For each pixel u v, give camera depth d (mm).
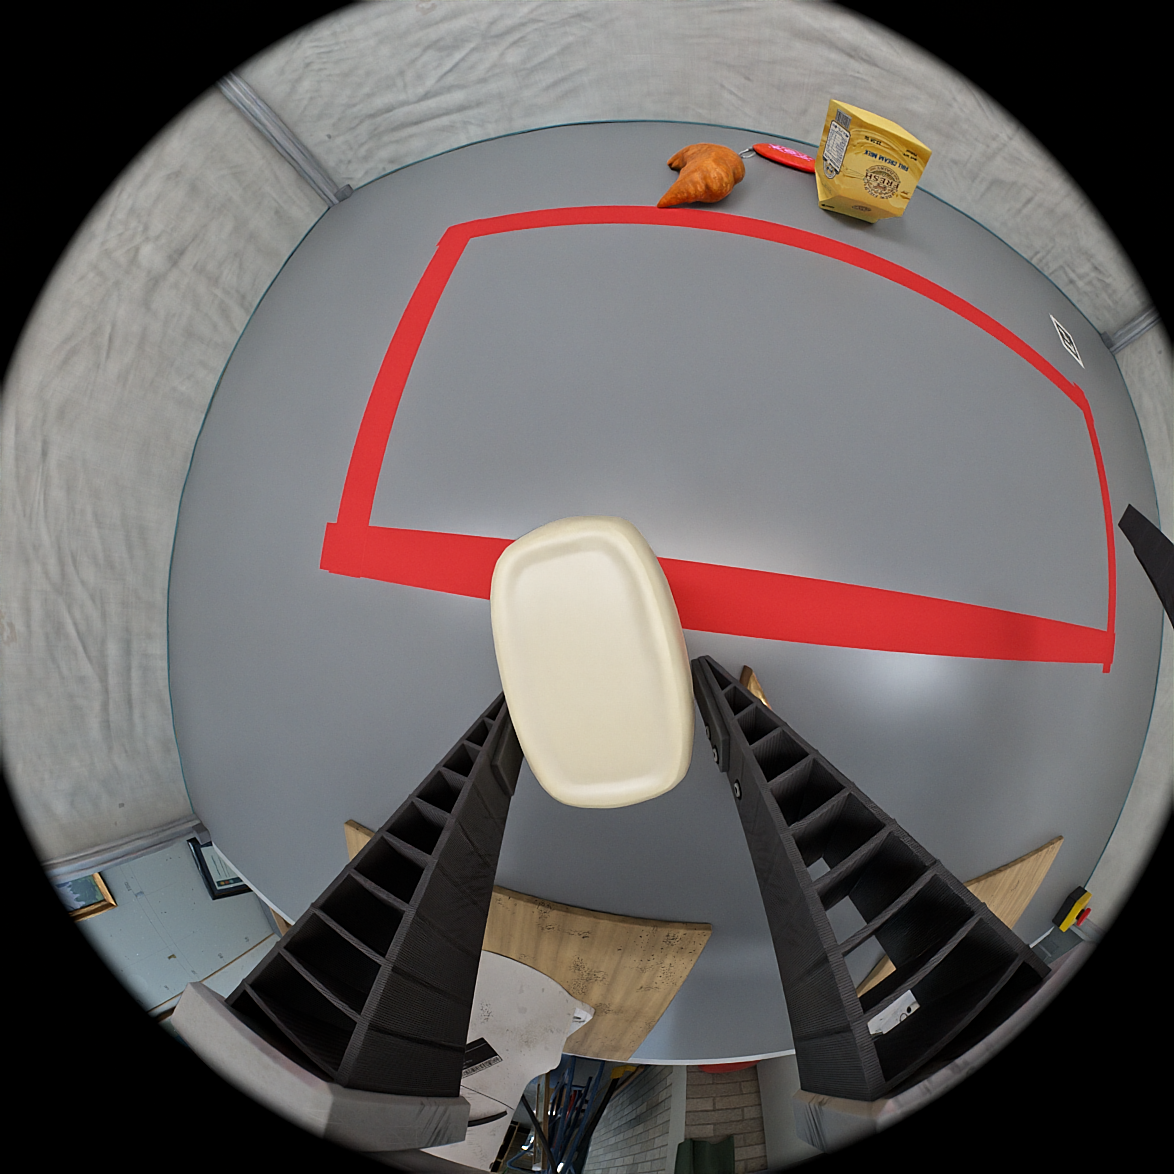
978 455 184
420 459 251
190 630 305
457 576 239
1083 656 139
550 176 268
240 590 282
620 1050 171
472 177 291
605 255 244
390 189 326
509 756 77
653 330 232
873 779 186
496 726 80
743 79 137
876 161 109
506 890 214
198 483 323
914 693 186
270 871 263
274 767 262
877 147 92
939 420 193
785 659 204
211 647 291
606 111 252
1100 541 137
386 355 268
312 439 275
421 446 252
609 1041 175
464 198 285
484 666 232
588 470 231
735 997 176
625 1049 171
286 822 257
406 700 239
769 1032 157
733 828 199
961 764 170
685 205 238
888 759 185
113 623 210
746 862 195
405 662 241
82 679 136
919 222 194
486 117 254
